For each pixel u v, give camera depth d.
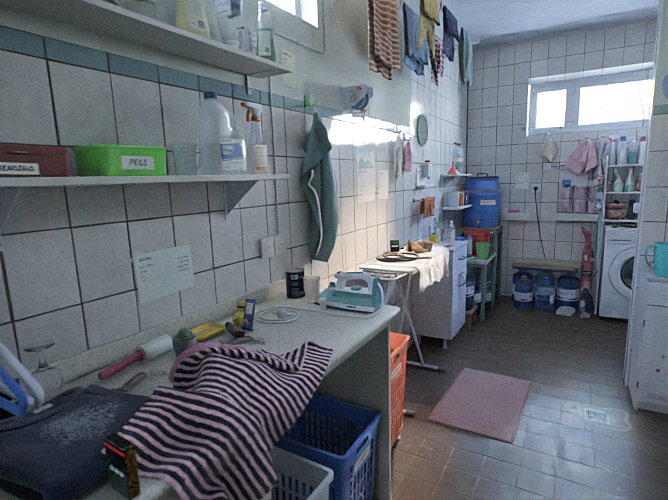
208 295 1.477
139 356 1.141
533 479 1.863
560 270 4.088
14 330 0.964
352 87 2.171
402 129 2.965
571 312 3.961
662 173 2.370
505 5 3.310
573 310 4.017
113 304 1.169
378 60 2.231
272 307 1.620
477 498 1.763
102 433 0.745
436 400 2.551
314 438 1.837
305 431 1.858
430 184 3.366
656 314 2.230
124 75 1.157
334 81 2.126
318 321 1.458
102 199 1.124
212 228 1.475
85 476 0.657
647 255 2.471
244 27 1.456
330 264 2.205
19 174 0.807
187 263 1.386
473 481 1.862
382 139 2.679
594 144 3.960
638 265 2.499
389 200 2.839
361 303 1.621
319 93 2.014
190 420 0.813
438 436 2.195
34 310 0.997
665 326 2.217
